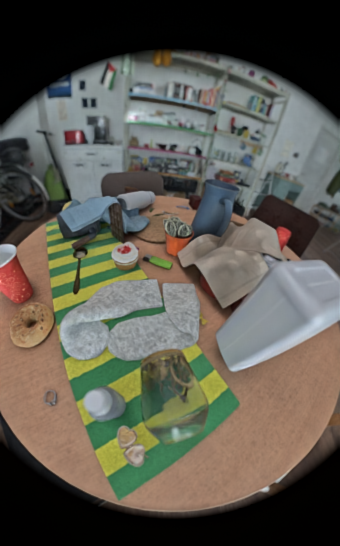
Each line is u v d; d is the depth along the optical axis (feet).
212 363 0.880
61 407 0.611
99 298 0.967
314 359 0.955
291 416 0.699
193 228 1.576
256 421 0.682
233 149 8.044
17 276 0.818
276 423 0.675
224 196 1.255
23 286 0.884
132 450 0.544
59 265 1.211
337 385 0.825
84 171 6.096
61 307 0.961
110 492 0.425
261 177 9.409
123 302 1.009
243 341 0.598
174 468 0.523
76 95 5.159
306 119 6.603
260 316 0.505
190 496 0.449
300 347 1.015
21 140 4.833
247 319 0.570
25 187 7.015
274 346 0.454
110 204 1.240
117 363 0.797
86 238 1.382
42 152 6.029
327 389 0.807
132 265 1.267
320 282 0.412
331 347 1.038
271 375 0.860
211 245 1.398
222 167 8.808
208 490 0.468
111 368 0.774
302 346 1.022
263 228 1.376
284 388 0.809
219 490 0.469
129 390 0.717
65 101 5.224
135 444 0.555
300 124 6.857
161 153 7.907
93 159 5.817
